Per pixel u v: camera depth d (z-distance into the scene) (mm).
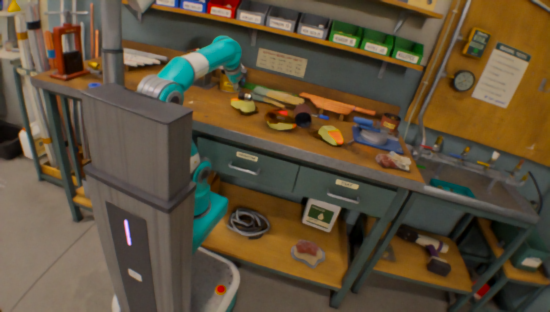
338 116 1336
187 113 524
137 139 514
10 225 1368
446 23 1162
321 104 1329
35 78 1054
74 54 1117
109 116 515
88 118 540
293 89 1472
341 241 1599
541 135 1288
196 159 776
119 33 591
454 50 1209
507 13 1075
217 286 1137
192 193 635
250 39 1415
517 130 1309
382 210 1049
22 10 1450
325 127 1068
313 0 1270
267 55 1434
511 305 1403
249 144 1000
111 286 1257
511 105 1260
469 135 1381
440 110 1355
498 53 1164
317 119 1256
